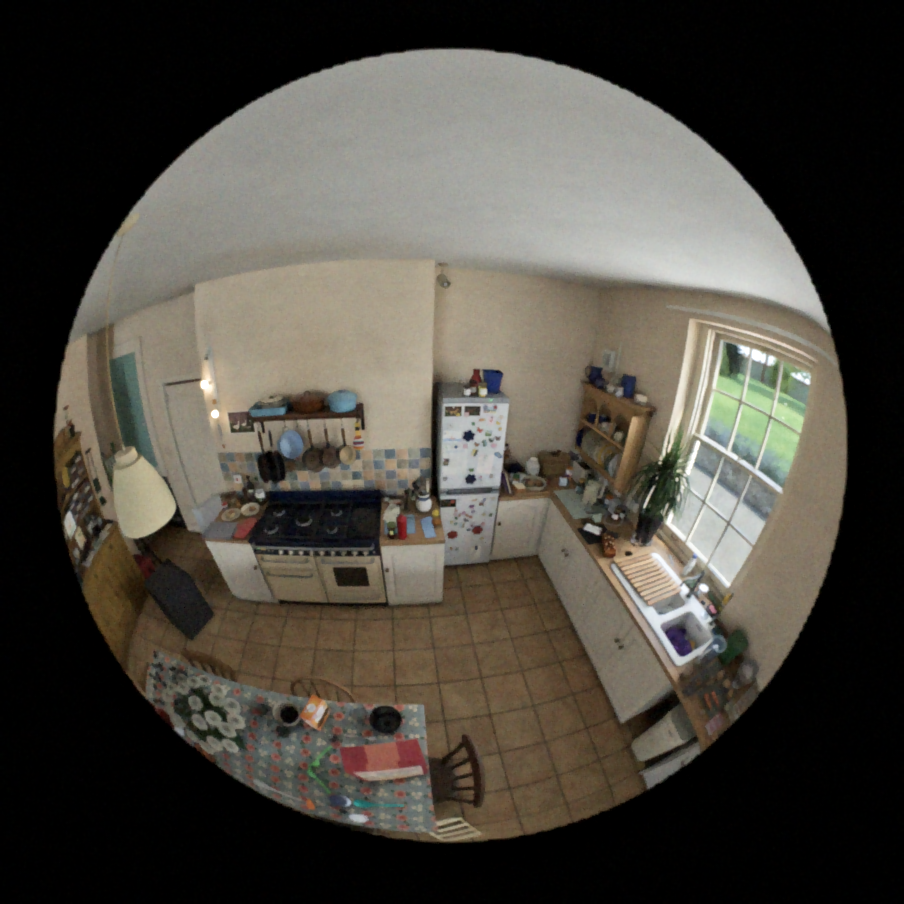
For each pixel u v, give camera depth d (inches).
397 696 75.98
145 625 69.89
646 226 30.67
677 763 25.50
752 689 27.30
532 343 118.36
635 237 37.01
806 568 29.29
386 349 93.58
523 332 116.09
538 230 44.90
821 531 26.54
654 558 82.70
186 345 95.80
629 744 52.72
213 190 17.94
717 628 53.73
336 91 8.53
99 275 16.49
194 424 109.60
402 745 32.87
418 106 12.28
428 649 93.06
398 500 111.93
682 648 57.84
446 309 108.82
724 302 55.60
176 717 20.00
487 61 5.94
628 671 63.80
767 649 32.78
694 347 73.70
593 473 124.25
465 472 110.35
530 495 119.36
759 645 36.97
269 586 96.99
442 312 109.09
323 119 12.14
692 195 16.59
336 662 84.51
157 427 105.97
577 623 95.01
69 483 47.70
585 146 15.50
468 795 45.16
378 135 16.30
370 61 4.98
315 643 89.95
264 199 25.65
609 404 102.62
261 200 25.68
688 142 7.72
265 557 90.22
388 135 16.48
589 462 123.47
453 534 120.38
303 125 12.23
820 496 29.16
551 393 128.27
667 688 50.54
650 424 92.34
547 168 21.42
